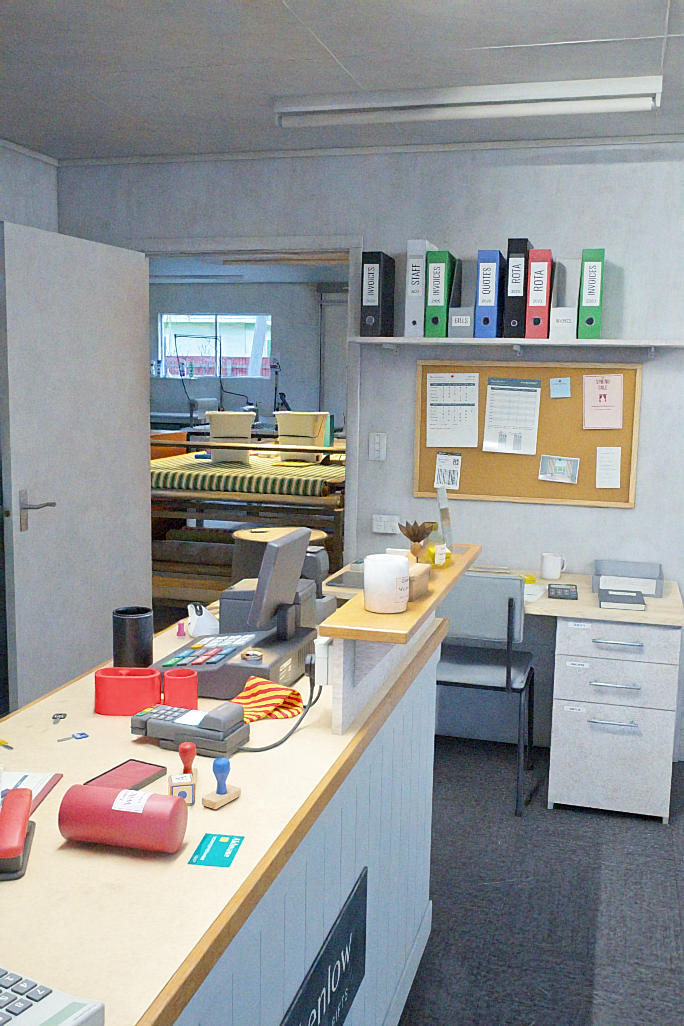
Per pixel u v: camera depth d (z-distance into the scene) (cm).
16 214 412.6
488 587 341.5
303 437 688.8
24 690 371.1
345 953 172.7
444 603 347.3
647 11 246.5
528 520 404.7
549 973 258.2
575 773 349.9
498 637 345.5
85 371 395.5
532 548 405.7
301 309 1350.9
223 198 420.6
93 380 401.3
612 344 359.2
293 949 145.0
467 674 355.2
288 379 1369.1
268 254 423.2
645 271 380.1
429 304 374.5
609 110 305.4
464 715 422.9
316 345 1352.0
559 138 380.3
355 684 174.3
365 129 372.1
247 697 181.3
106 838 125.6
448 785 374.8
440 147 392.6
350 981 177.5
